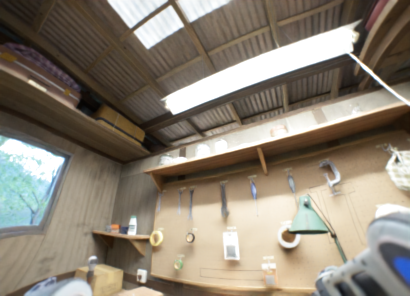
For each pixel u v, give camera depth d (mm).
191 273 837
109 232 1146
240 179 994
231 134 1233
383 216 135
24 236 818
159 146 1910
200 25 1133
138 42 1233
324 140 843
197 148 1122
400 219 122
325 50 714
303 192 780
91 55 1288
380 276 149
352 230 583
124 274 1064
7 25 935
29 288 795
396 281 129
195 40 1133
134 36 1189
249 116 2027
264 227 820
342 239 587
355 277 191
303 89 1659
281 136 807
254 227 817
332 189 684
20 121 935
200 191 1089
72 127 1142
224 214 901
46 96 831
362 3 918
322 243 622
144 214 1268
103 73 1466
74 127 1144
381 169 624
